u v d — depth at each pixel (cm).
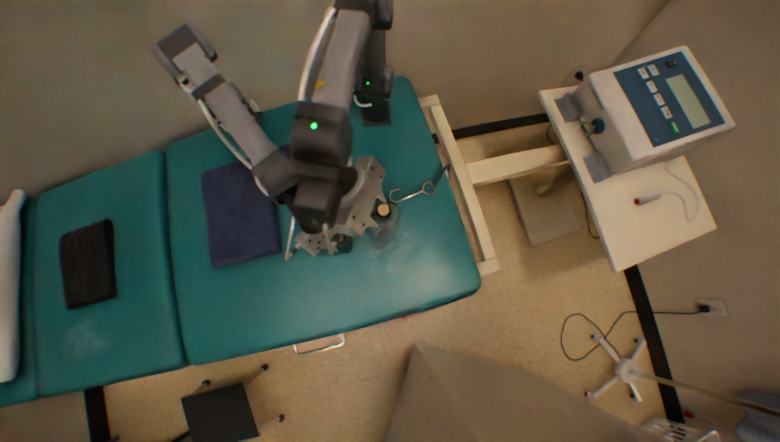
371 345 129.9
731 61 68.8
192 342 66.7
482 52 91.6
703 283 95.8
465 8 71.9
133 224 72.9
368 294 70.4
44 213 73.4
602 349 129.7
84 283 66.5
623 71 70.5
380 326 131.8
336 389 125.1
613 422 59.4
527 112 142.3
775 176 65.9
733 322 85.9
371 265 71.8
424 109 95.3
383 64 59.6
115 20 47.0
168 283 70.6
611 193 78.9
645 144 66.9
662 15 83.8
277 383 124.9
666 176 80.9
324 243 62.4
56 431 93.7
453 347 130.1
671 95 66.1
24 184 77.2
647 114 67.5
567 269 138.6
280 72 77.8
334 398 124.2
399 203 75.3
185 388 122.5
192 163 77.3
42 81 51.3
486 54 93.0
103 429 113.4
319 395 124.3
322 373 126.6
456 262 72.5
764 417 75.0
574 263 139.3
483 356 129.2
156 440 116.1
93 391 115.2
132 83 62.0
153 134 81.6
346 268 71.6
